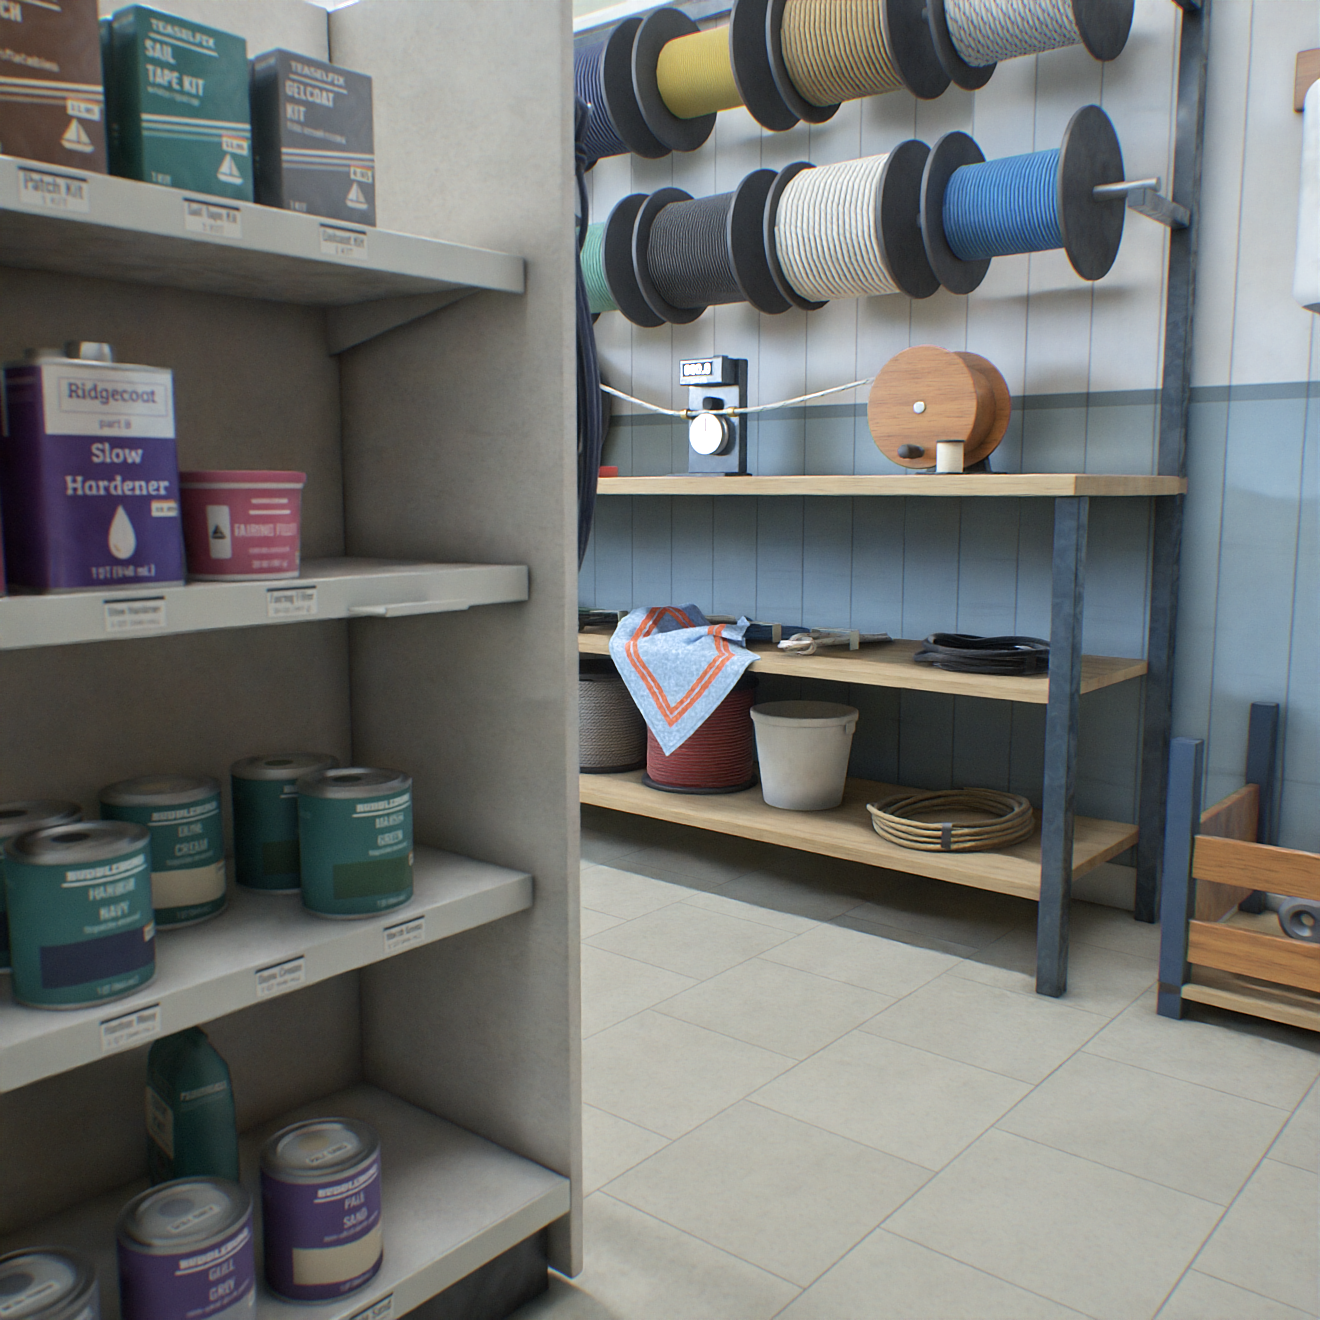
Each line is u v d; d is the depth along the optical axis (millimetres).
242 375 1341
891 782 2923
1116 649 2556
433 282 1238
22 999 978
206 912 1168
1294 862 1916
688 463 3208
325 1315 1104
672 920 2526
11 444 932
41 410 906
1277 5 2252
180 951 1093
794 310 2960
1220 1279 1380
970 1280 1378
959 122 2654
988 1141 1671
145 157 942
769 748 2656
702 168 3087
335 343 1411
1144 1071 1872
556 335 1218
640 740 3066
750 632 2748
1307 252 2101
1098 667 2385
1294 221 2270
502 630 1310
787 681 3081
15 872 962
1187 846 2011
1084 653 2599
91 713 1246
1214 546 2415
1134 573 2517
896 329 2797
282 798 1233
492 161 1249
